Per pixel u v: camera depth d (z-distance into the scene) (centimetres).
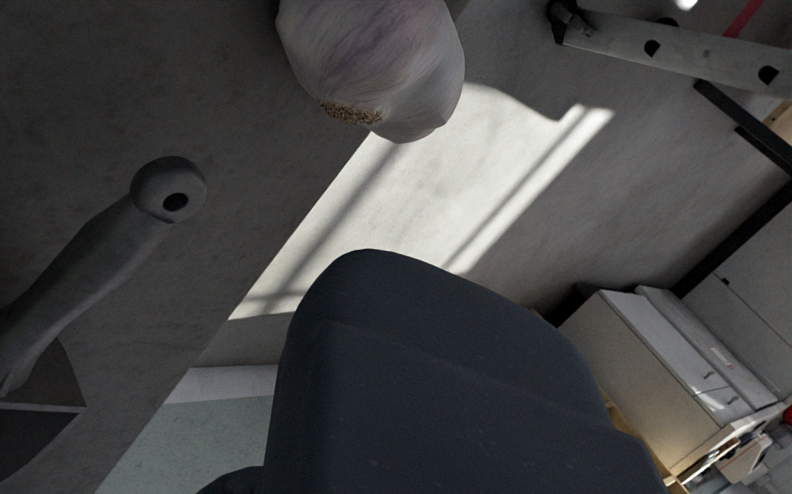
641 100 225.3
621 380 303.2
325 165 29.1
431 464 5.4
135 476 160.7
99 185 23.6
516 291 290.2
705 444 279.0
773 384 366.8
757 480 425.3
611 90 210.5
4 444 26.4
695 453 281.0
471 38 159.7
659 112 238.6
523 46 172.0
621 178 262.4
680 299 417.3
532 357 7.9
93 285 20.9
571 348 8.5
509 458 6.0
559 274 302.4
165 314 30.8
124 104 21.8
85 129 21.7
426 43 20.0
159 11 20.1
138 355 32.0
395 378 6.1
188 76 22.3
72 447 34.7
